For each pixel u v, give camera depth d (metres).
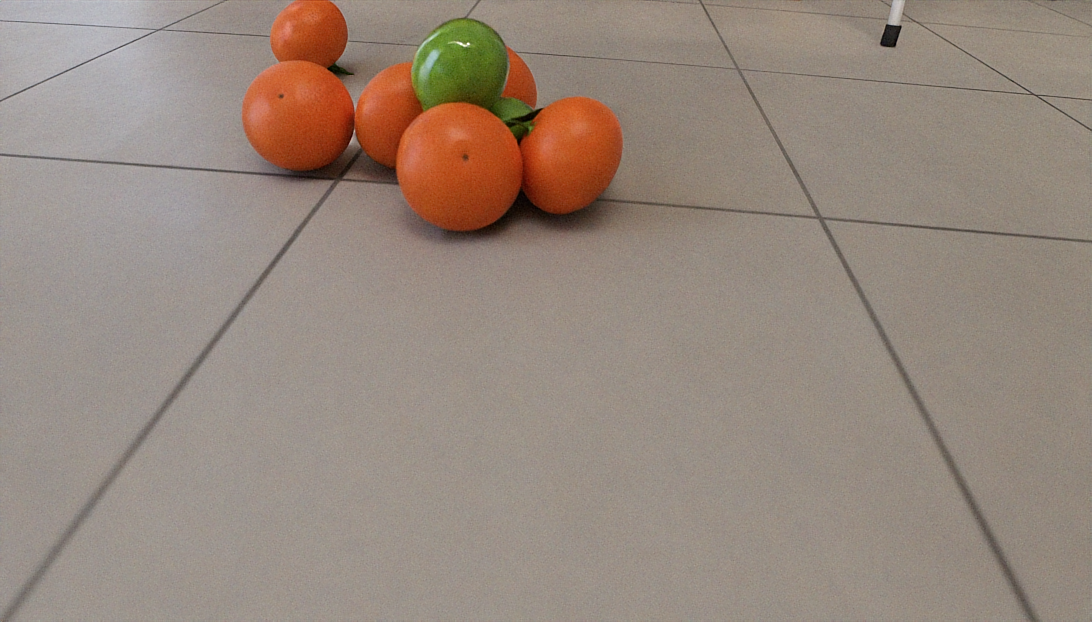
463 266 0.308
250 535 0.188
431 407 0.234
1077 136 0.506
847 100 0.544
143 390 0.232
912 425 0.238
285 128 0.346
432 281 0.297
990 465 0.224
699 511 0.203
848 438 0.232
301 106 0.345
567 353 0.261
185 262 0.299
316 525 0.192
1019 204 0.398
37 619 0.164
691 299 0.296
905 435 0.234
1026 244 0.356
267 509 0.195
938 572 0.189
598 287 0.300
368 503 0.199
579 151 0.310
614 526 0.197
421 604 0.174
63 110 0.441
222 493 0.199
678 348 0.268
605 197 0.374
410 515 0.197
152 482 0.200
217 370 0.243
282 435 0.219
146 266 0.295
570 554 0.189
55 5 0.675
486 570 0.183
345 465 0.210
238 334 0.260
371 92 0.346
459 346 0.261
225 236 0.319
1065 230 0.373
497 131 0.310
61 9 0.662
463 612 0.173
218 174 0.373
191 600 0.171
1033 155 0.467
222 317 0.268
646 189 0.385
